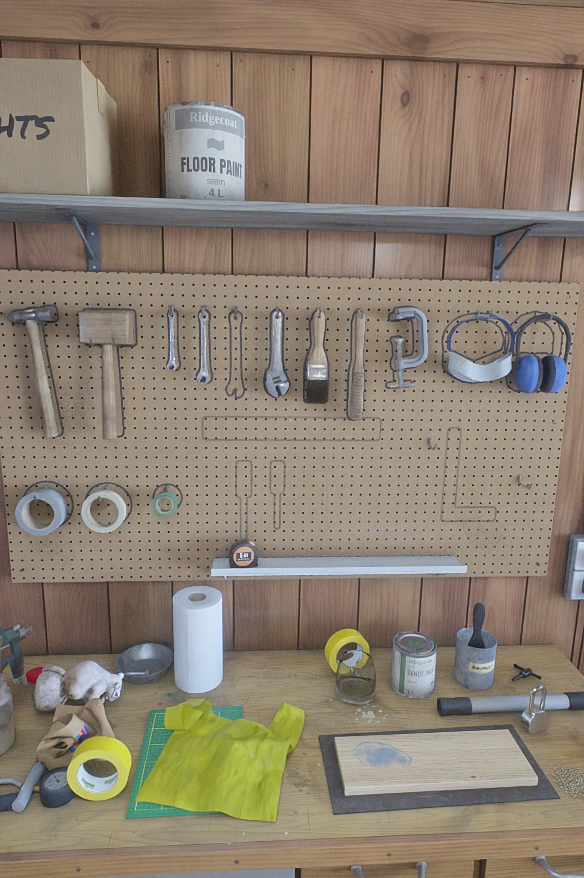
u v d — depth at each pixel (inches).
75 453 57.56
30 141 43.36
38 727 52.11
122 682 58.58
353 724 53.25
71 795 44.37
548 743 51.36
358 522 61.10
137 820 42.87
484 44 52.53
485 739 50.44
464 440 59.98
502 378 58.87
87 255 54.76
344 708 55.37
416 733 52.05
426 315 57.03
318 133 53.88
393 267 56.88
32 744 50.09
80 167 43.84
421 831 42.41
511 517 62.15
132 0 49.96
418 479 60.54
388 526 61.42
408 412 58.96
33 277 53.86
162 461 58.32
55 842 40.99
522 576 64.90
